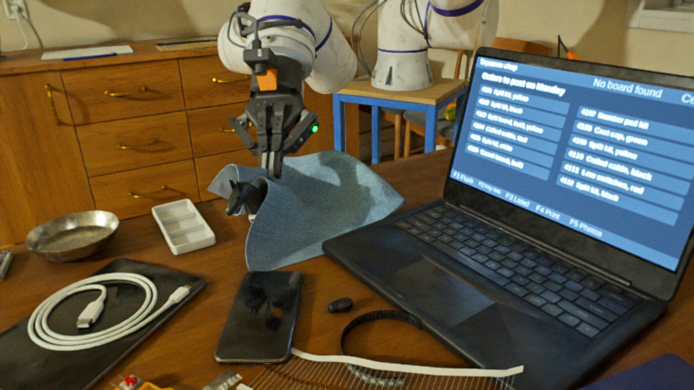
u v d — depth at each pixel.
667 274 0.498
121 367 0.447
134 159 1.900
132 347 0.463
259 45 0.624
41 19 1.960
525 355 0.434
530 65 0.604
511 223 0.640
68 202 1.841
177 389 0.422
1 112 1.636
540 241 0.604
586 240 0.562
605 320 0.477
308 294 0.541
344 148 1.661
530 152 0.611
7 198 1.738
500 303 0.501
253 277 0.558
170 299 0.515
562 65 0.572
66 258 0.589
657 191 0.500
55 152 1.758
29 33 1.958
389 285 0.532
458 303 0.502
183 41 2.042
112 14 2.072
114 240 0.657
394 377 0.415
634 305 0.495
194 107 1.939
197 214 0.695
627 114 0.518
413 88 1.514
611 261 0.542
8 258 0.607
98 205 1.898
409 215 0.679
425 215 0.679
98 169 1.850
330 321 0.500
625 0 1.783
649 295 0.509
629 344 0.462
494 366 0.423
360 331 0.485
